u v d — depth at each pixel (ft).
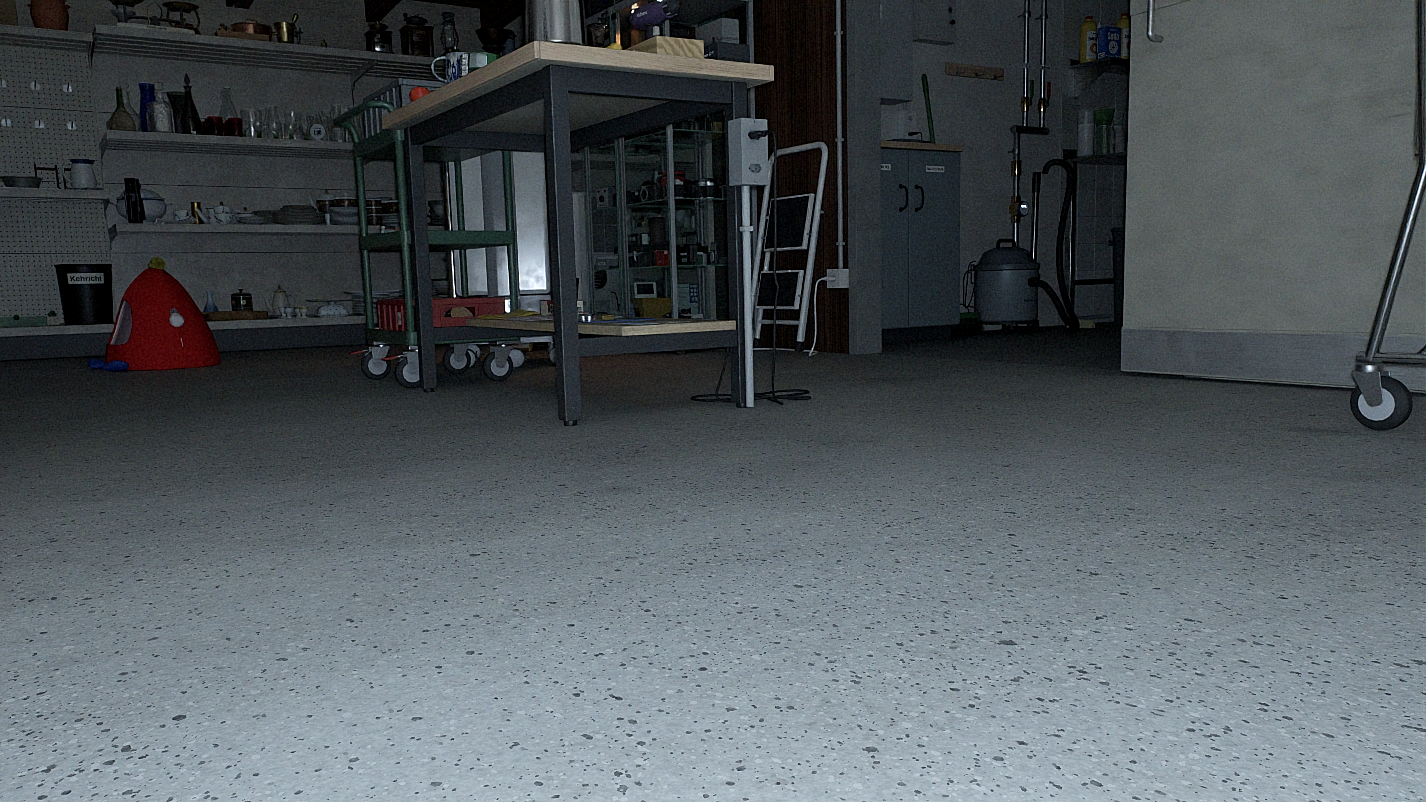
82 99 18.487
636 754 2.319
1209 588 3.409
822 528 4.337
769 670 2.790
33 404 10.169
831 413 7.944
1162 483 5.066
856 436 6.780
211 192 19.665
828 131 13.857
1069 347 13.951
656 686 2.701
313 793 2.189
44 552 4.314
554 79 7.314
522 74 7.632
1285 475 5.185
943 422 7.308
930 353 13.584
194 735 2.494
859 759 2.268
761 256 15.353
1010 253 17.149
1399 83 7.979
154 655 3.051
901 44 16.307
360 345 19.055
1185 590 3.393
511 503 4.998
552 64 7.303
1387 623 3.049
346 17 20.823
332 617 3.346
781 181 14.797
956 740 2.348
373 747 2.396
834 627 3.116
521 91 7.766
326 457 6.515
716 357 13.902
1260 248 8.944
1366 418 6.501
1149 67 9.657
